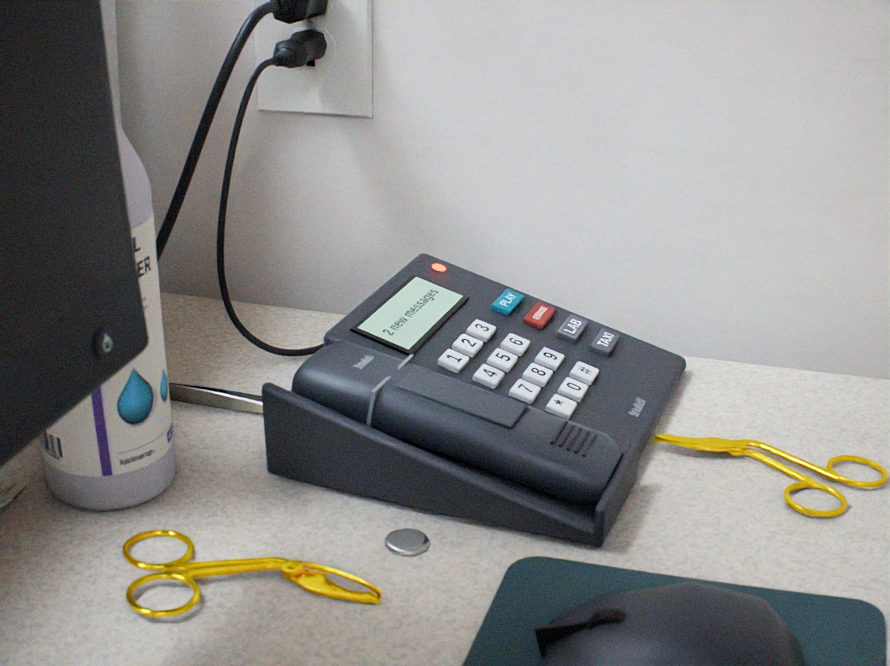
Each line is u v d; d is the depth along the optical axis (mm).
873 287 749
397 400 583
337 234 835
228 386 700
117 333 477
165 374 581
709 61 725
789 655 444
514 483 578
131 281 486
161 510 577
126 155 532
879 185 724
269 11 704
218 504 584
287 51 741
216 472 612
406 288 705
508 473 571
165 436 584
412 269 733
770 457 631
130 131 848
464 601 517
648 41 731
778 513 580
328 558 545
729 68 724
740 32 713
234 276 869
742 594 467
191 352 741
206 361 730
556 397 637
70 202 440
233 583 525
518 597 515
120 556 539
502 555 550
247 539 557
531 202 790
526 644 485
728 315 783
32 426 424
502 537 563
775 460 628
